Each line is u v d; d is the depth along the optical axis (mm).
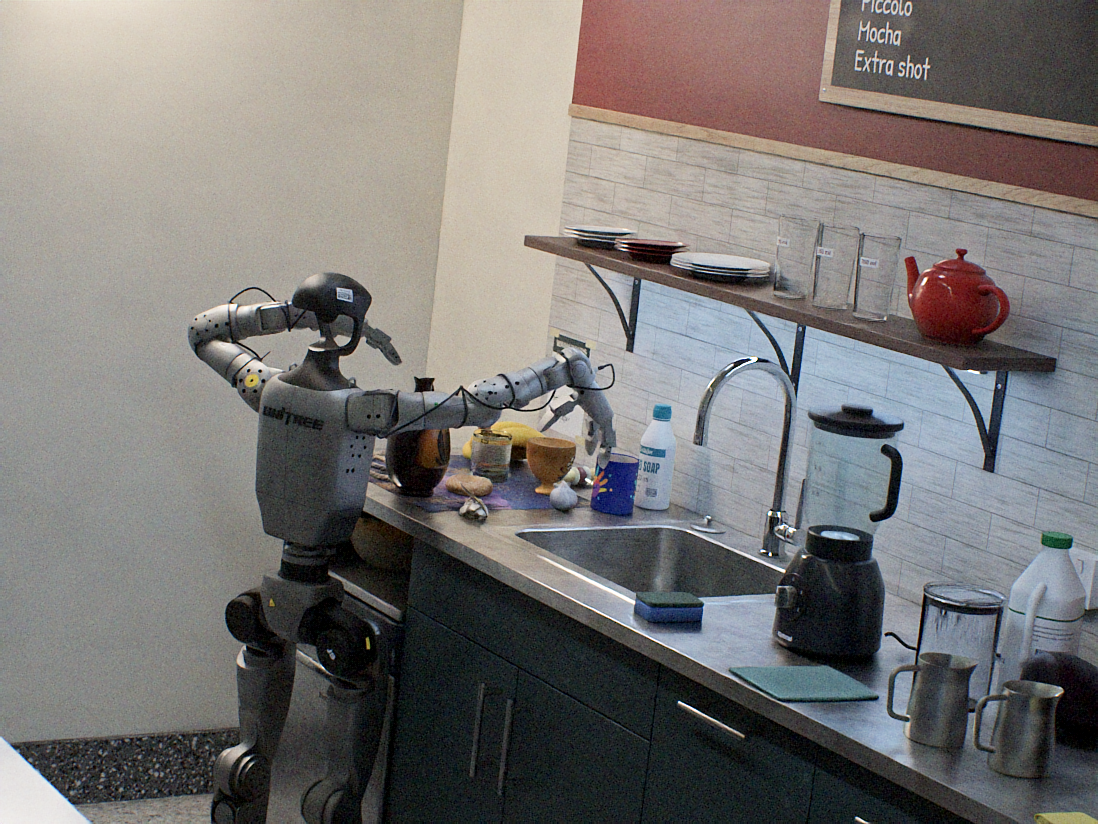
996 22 3823
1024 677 3350
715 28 4512
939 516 3990
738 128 4453
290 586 4313
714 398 4125
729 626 3760
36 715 5150
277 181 5190
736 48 4457
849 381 4189
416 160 5359
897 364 4080
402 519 4298
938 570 3992
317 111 5205
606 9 4826
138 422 5136
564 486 4467
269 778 4506
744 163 4445
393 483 4451
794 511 4322
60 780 5191
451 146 5388
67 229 4959
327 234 5281
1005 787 3089
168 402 5163
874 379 4132
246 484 5304
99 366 5061
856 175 4170
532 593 3926
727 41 4481
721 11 4496
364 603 4492
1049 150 3758
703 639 3666
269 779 4506
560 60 5002
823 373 4250
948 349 3707
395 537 4609
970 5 3875
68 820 2554
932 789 3095
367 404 4205
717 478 4520
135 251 5050
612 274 4818
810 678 3497
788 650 3655
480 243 5280
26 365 4974
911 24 4000
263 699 4466
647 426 4715
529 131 5107
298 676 4717
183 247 5106
